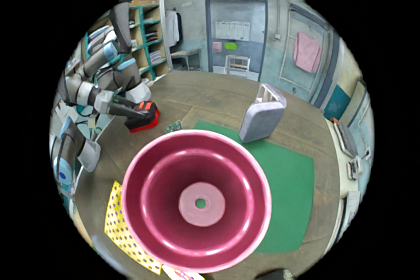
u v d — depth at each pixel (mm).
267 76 1455
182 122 301
